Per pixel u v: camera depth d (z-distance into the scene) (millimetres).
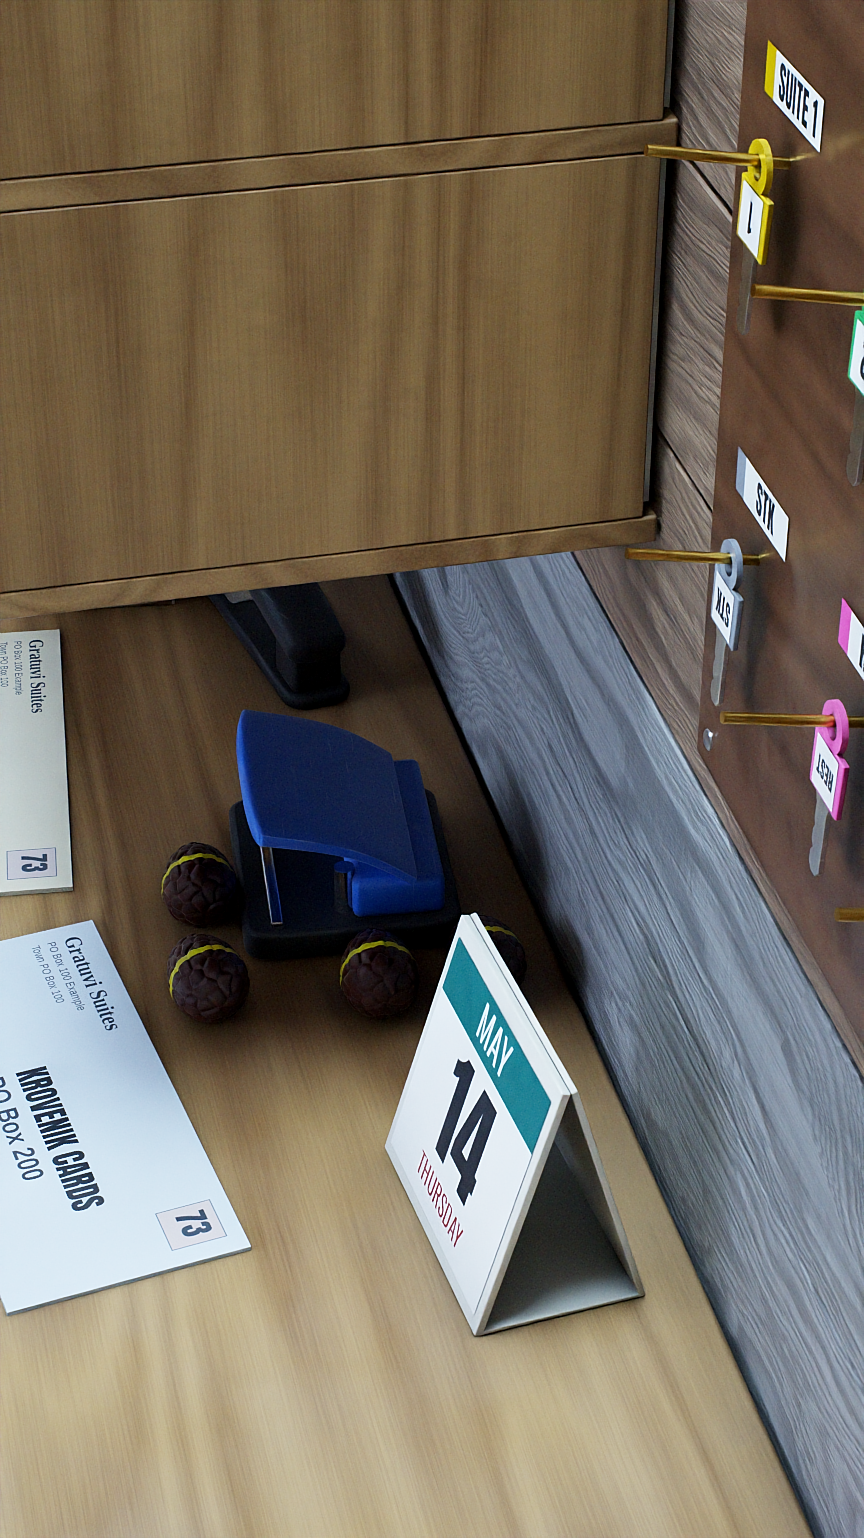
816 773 904
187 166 1005
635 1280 1197
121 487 1069
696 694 1119
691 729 1132
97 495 1068
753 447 959
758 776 1000
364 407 1074
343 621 1640
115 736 1543
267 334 1048
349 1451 1135
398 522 1105
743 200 902
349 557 1109
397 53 1001
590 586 1259
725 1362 1174
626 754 1230
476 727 1517
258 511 1088
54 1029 1341
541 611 1344
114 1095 1303
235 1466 1128
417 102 1012
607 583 1226
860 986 925
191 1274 1214
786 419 923
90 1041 1334
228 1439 1139
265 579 1105
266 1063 1325
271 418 1067
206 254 1025
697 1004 1174
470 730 1533
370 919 1387
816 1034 1029
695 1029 1181
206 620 1640
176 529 1084
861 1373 1030
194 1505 1112
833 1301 1050
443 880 1382
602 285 1069
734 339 964
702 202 1032
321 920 1386
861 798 901
